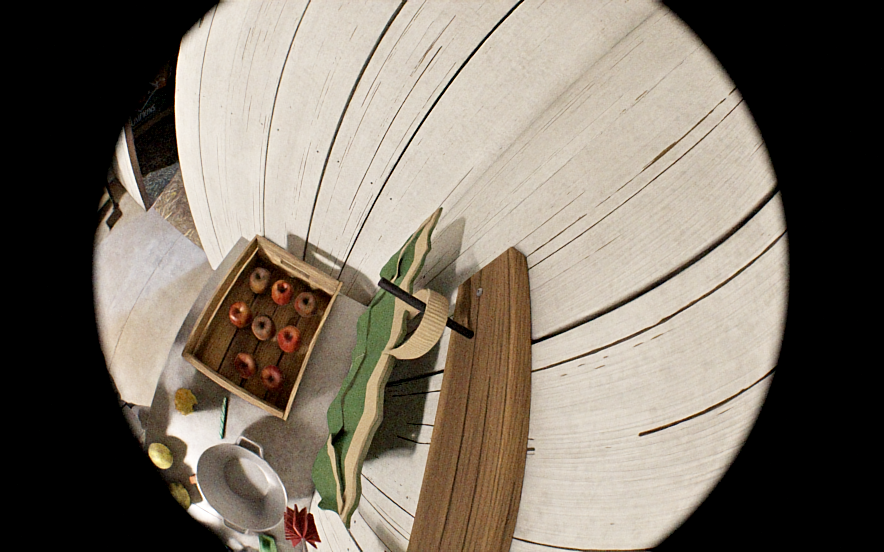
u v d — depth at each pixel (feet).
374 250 2.303
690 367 0.185
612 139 0.526
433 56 0.977
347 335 2.389
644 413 0.216
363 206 1.919
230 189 1.911
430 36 0.880
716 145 0.198
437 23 0.811
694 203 0.255
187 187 1.940
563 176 0.692
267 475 1.154
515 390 0.407
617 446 0.222
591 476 0.222
